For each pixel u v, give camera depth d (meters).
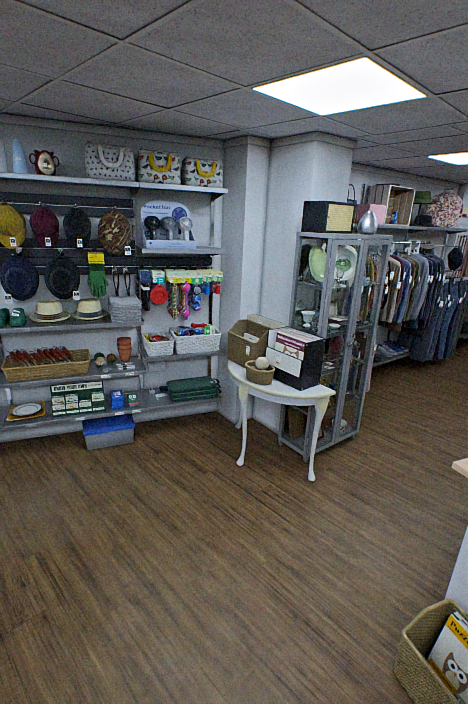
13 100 2.085
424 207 4.630
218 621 1.744
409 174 4.228
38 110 2.263
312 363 2.485
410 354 4.780
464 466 1.238
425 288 4.095
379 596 1.895
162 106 2.081
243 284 3.029
